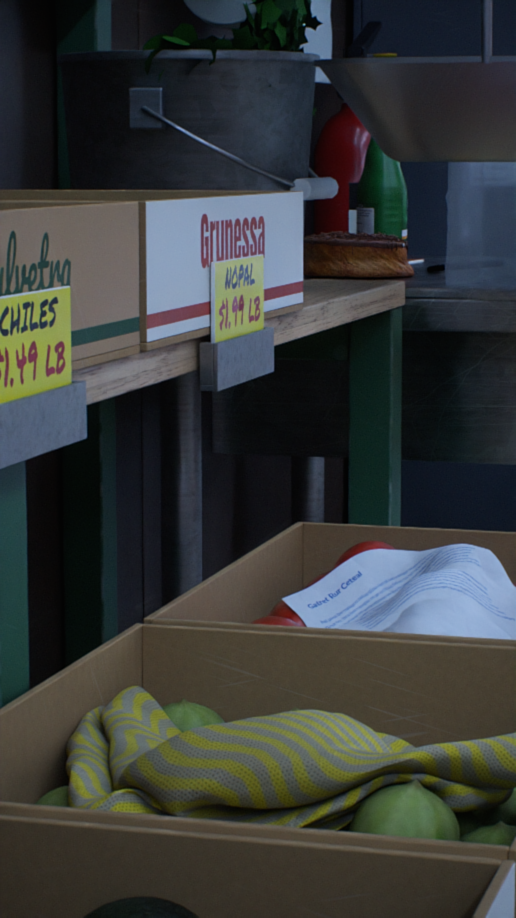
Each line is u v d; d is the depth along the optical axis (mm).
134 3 2137
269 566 1488
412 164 2958
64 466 1980
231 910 851
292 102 1712
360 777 963
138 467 2202
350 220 2718
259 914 848
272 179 1709
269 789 963
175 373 1293
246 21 1704
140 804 976
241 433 2142
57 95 1932
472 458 2080
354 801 970
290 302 1518
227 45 1665
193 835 852
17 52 1855
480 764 975
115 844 861
